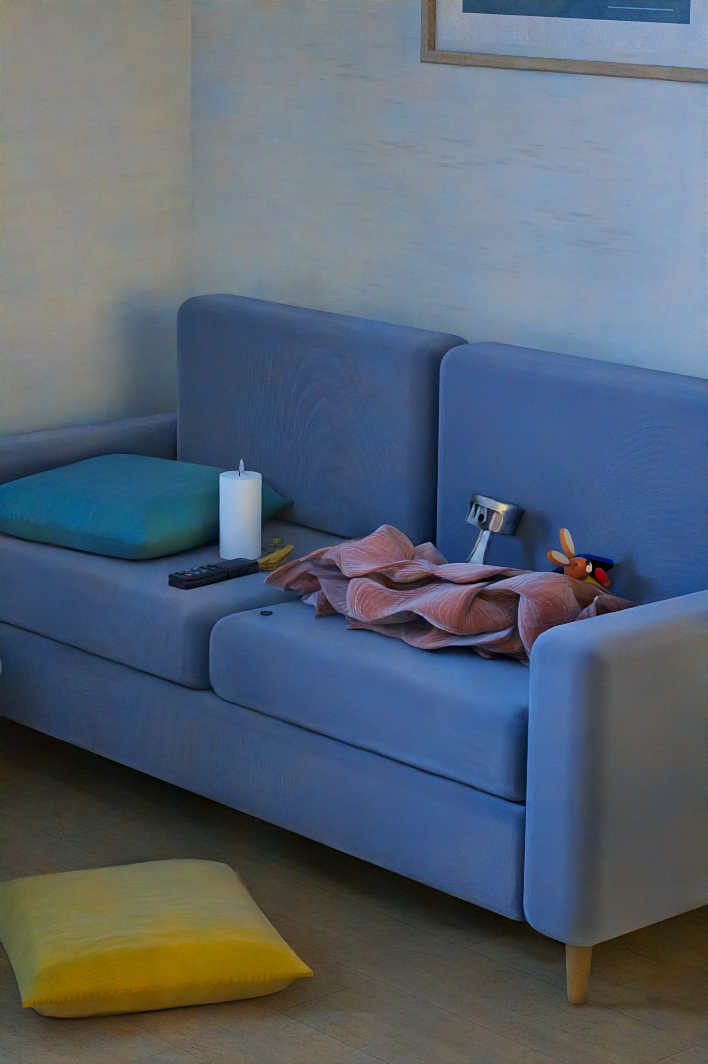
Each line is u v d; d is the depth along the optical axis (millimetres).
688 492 4233
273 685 4260
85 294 5477
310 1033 3814
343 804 4180
